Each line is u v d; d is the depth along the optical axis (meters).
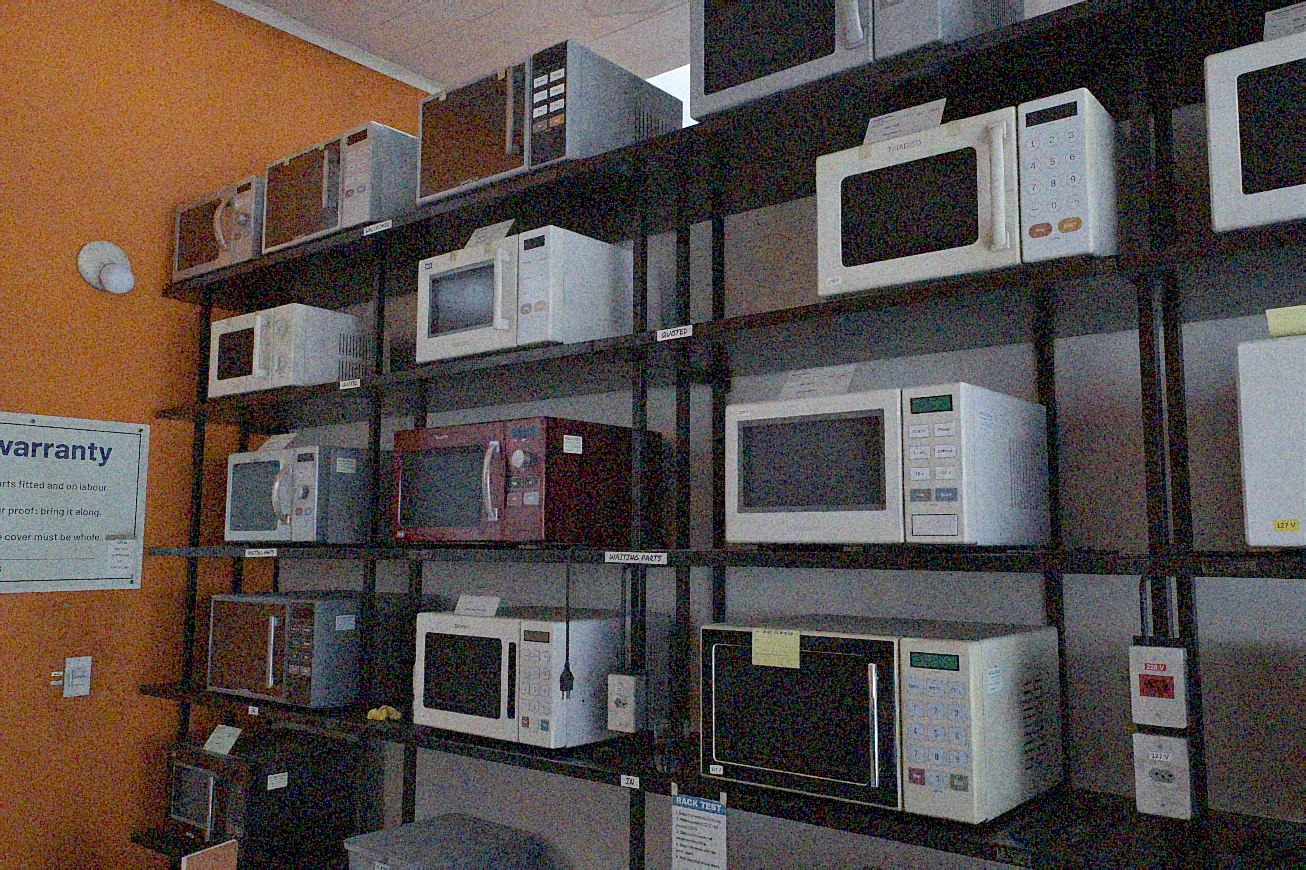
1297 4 1.530
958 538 1.696
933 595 2.213
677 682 2.388
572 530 2.367
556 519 2.328
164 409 3.416
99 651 3.318
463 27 4.032
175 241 3.489
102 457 3.354
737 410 1.999
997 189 1.671
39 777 3.165
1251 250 1.453
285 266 3.097
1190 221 1.960
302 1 3.850
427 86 4.496
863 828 1.741
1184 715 1.543
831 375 1.958
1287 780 1.789
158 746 3.441
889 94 1.901
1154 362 1.653
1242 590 1.854
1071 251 1.631
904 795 1.717
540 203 2.512
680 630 2.395
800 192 2.427
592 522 2.422
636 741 2.244
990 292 1.688
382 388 2.757
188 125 3.660
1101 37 1.690
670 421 2.705
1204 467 1.909
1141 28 1.662
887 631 1.860
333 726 2.690
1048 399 2.085
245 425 3.639
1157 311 1.676
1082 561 1.556
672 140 2.136
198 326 3.638
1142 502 1.970
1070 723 2.017
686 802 1.969
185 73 3.665
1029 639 1.877
